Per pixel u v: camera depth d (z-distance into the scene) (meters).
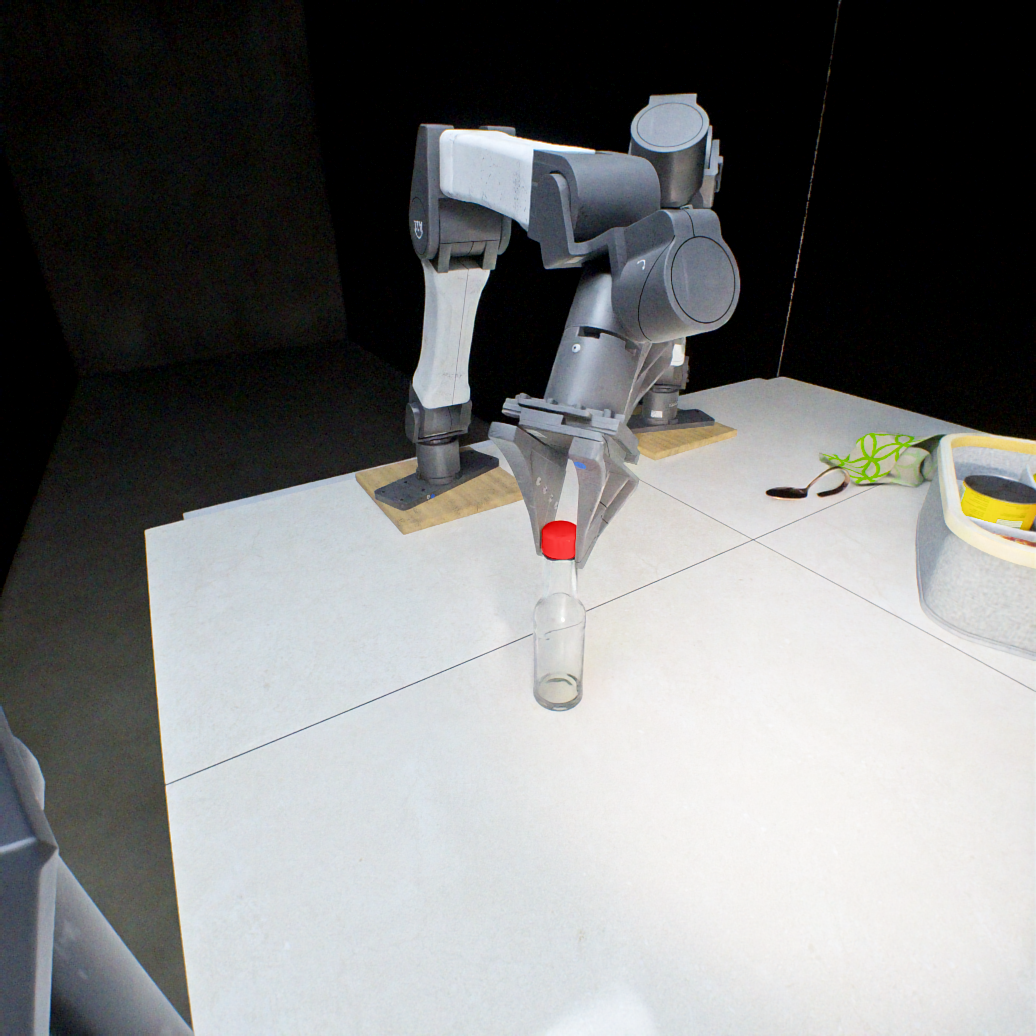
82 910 0.102
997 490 0.618
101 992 0.105
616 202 0.372
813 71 1.512
